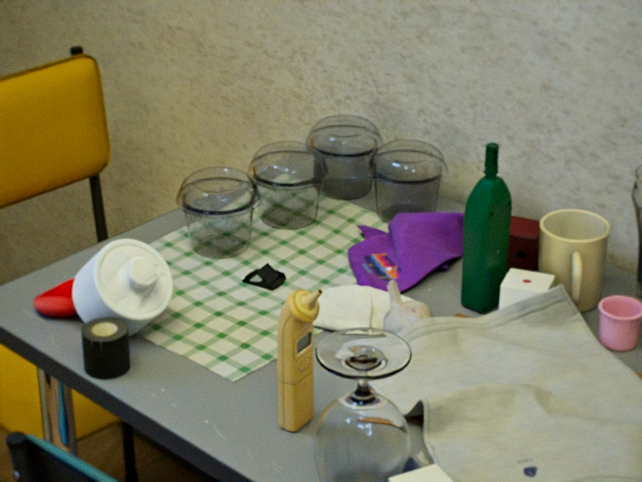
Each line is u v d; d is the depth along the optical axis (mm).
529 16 1871
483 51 1941
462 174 2040
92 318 1722
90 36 2516
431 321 1712
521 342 1729
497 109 1958
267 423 1610
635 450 1544
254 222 1998
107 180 2625
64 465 1451
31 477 1488
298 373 1565
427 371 1677
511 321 1752
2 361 2194
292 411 1581
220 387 1669
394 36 2040
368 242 1911
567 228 1832
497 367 1683
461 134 2016
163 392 1660
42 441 1471
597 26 1806
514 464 1535
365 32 2075
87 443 2819
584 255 1764
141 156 2532
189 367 1703
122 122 2536
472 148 2011
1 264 2976
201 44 2325
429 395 1638
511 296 1749
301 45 2172
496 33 1916
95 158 2374
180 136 2440
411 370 1677
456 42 1967
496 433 1578
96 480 1420
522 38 1890
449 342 1710
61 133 2313
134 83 2477
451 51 1979
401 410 1613
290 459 1556
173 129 2446
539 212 1968
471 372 1677
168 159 2483
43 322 1785
